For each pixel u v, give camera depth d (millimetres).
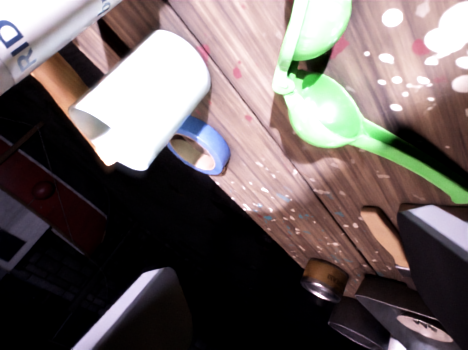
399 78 197
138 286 68
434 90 192
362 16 177
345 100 226
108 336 50
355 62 204
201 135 367
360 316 643
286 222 510
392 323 583
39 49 170
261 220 567
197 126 370
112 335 51
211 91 315
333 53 207
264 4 203
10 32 150
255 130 332
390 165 268
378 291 473
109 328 53
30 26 157
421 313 413
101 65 391
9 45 152
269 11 206
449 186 227
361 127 211
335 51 205
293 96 190
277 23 210
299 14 138
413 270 65
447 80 182
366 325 630
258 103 292
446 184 226
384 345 623
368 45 190
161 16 262
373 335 621
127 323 56
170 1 243
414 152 225
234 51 252
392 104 216
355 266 512
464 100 187
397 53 185
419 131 223
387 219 339
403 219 61
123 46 330
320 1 139
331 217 412
